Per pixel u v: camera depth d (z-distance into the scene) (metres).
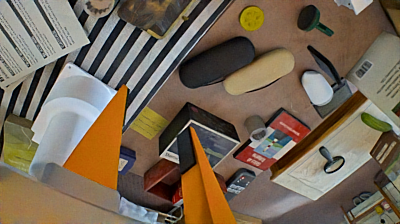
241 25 0.462
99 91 0.406
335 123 0.705
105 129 0.098
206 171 0.134
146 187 0.627
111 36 0.384
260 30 0.478
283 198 2.289
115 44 0.394
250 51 0.463
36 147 0.464
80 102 0.361
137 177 1.767
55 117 0.349
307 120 0.652
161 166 0.632
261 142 0.653
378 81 0.490
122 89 0.131
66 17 0.340
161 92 0.530
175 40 0.407
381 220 2.508
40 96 0.425
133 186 1.824
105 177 0.080
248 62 0.476
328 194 2.444
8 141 0.442
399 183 0.675
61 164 0.281
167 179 0.698
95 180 0.076
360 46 0.533
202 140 0.544
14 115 0.435
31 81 0.404
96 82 0.415
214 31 0.467
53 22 0.340
